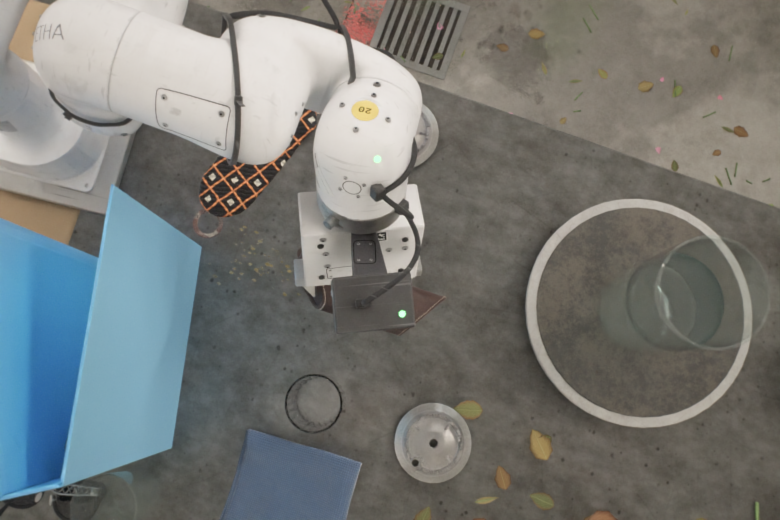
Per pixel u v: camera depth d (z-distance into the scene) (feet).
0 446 2.021
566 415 3.018
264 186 3.152
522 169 3.175
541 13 6.431
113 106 1.789
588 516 2.945
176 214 3.142
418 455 2.936
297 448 2.946
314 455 2.947
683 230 2.982
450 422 2.935
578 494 2.971
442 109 3.215
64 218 3.137
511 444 3.000
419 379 3.039
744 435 3.007
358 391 3.031
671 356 2.905
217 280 3.099
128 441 2.458
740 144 6.255
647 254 2.967
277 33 1.841
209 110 1.744
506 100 6.310
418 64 6.347
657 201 3.155
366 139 1.762
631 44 6.389
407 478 2.979
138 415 2.532
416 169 3.174
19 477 2.088
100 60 1.708
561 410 3.021
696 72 6.352
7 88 2.455
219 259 3.113
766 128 6.277
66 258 2.752
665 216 2.991
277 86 1.781
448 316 3.078
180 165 3.174
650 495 2.971
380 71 1.895
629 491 2.973
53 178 3.057
